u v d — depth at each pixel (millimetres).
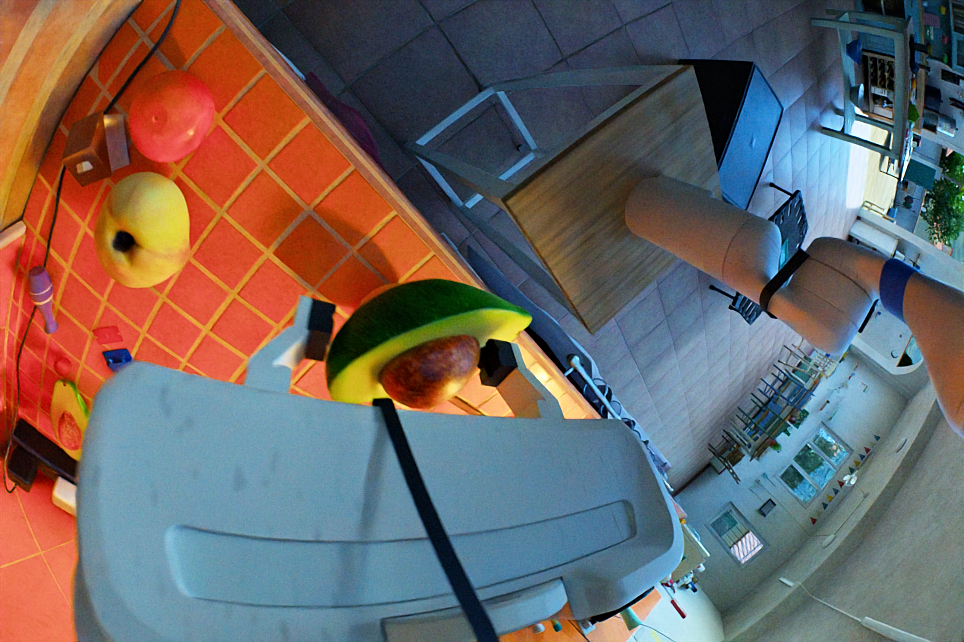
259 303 259
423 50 907
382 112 970
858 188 3170
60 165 112
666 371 2649
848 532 2149
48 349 156
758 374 4317
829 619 1213
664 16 1089
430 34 884
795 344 4794
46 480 169
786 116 1725
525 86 779
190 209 196
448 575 56
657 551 91
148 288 203
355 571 57
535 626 857
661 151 422
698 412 3713
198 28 131
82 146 98
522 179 394
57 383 161
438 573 66
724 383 3624
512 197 377
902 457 2118
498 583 71
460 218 1278
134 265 140
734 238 304
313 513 60
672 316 2241
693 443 4485
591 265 478
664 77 383
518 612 54
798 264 245
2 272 86
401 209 273
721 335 2819
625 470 124
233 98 174
